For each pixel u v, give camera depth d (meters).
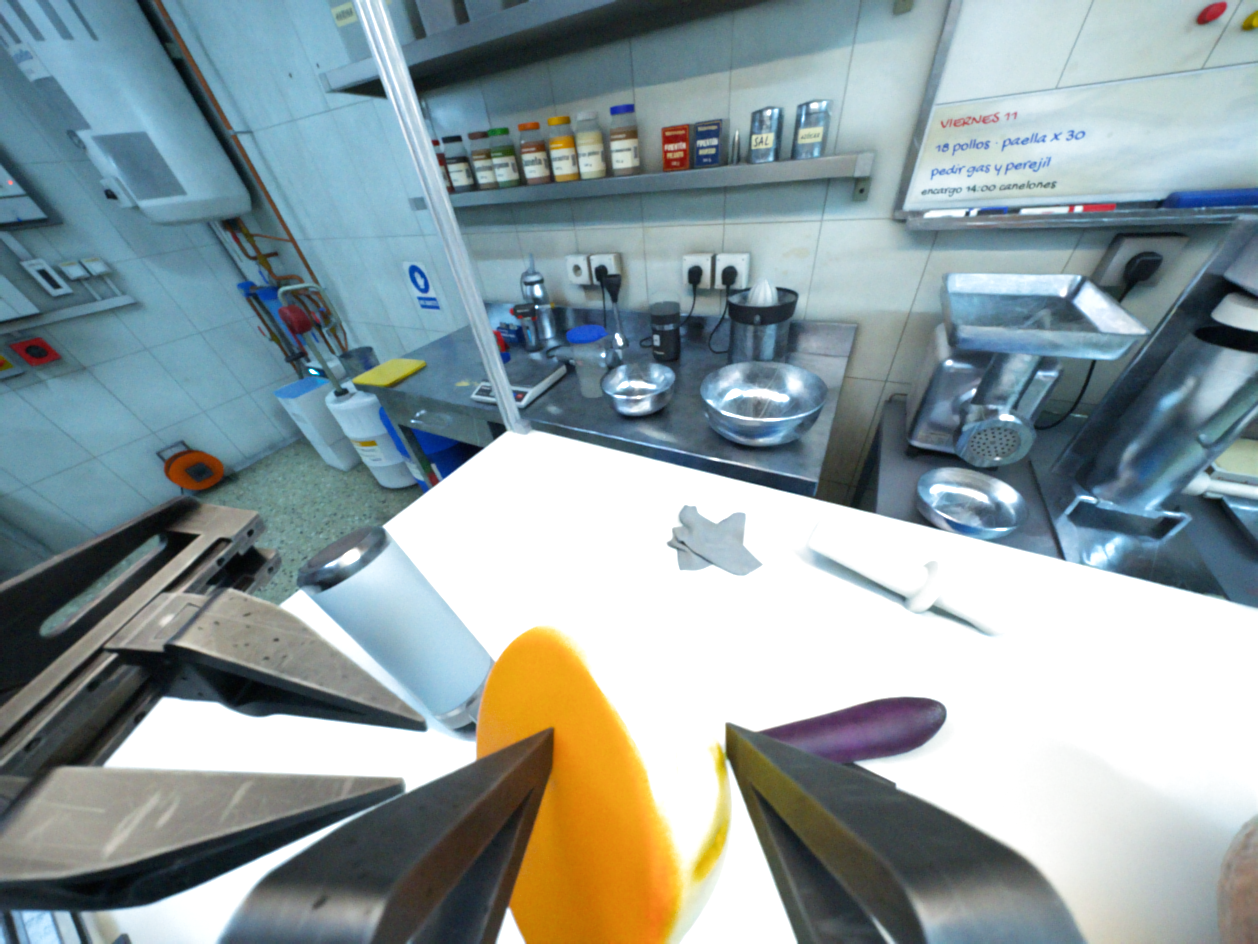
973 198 0.824
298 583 0.340
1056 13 0.655
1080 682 0.430
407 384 1.272
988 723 0.409
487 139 1.236
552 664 0.125
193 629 0.117
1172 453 0.631
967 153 0.791
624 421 0.967
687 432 0.903
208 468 2.377
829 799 0.071
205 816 0.096
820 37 0.800
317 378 2.318
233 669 0.121
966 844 0.057
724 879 0.341
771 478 0.781
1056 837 0.341
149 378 2.208
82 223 1.911
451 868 0.065
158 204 1.624
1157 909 0.306
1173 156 0.686
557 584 0.596
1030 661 0.451
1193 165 0.682
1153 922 0.302
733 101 0.919
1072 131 0.718
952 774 0.381
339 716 0.137
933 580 0.469
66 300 1.921
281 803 0.104
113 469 2.170
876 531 0.615
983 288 0.865
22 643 0.113
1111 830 0.341
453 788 0.080
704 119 0.963
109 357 2.072
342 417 1.975
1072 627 0.475
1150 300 0.809
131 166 1.545
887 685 0.446
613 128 0.961
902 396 1.133
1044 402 0.755
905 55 0.764
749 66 0.872
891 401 1.128
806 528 0.633
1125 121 0.686
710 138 0.900
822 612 0.521
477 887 0.083
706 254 1.120
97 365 2.044
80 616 0.126
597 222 1.235
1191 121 0.658
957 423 0.839
